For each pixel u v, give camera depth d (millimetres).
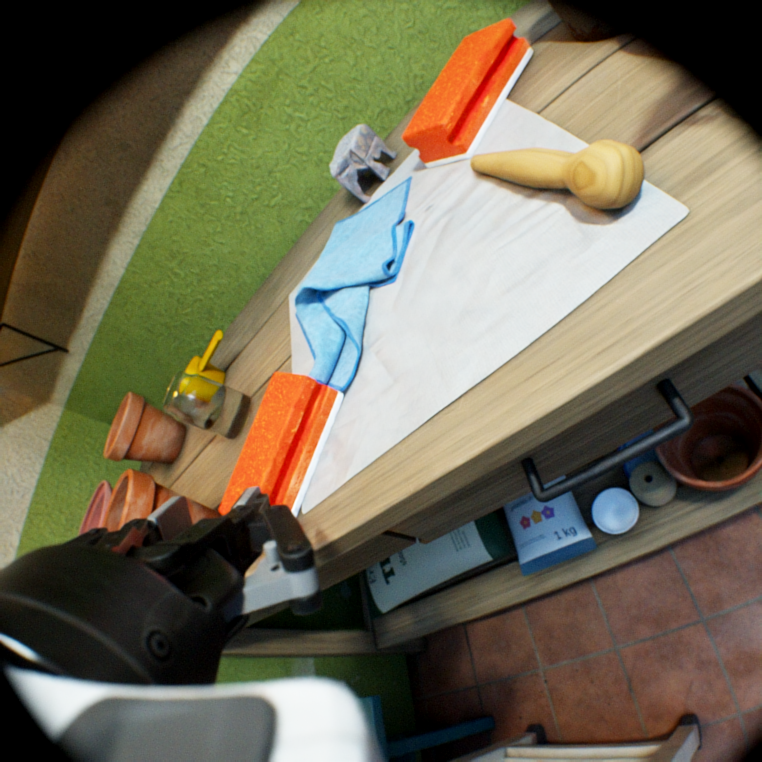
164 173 537
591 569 774
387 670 1187
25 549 676
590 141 272
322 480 361
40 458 774
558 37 344
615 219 234
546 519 815
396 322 361
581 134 280
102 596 88
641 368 211
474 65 338
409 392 316
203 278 687
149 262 641
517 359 256
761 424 550
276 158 556
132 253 622
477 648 1111
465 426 267
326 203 625
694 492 690
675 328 192
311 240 599
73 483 806
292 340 513
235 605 134
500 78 352
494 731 994
